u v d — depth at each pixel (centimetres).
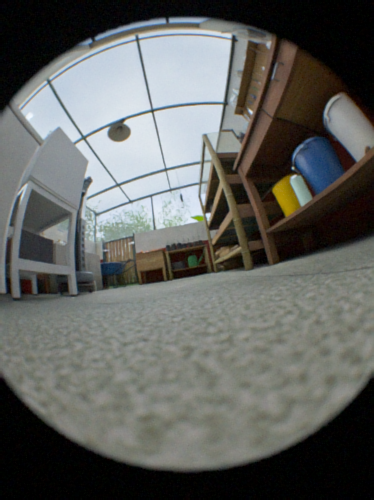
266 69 19.5
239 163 98.6
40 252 66.4
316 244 85.0
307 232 89.1
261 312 13.9
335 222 63.6
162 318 20.3
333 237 67.8
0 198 16.1
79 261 124.1
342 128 14.2
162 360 8.1
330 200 39.8
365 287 5.2
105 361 7.4
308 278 20.0
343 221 55.4
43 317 17.0
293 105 31.4
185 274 328.7
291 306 12.1
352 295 6.2
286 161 93.6
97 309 31.5
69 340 10.0
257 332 9.6
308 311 9.0
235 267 234.8
